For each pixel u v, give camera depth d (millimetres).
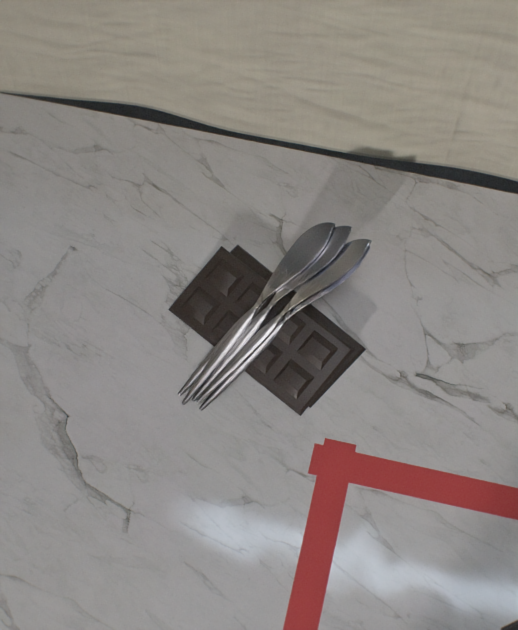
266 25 830
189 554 829
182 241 925
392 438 863
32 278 912
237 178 947
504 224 933
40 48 911
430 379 882
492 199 942
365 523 839
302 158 955
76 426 865
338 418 869
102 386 877
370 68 845
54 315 900
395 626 810
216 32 851
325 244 874
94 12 862
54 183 945
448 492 848
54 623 809
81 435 863
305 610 814
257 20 827
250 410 871
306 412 871
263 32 838
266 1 806
